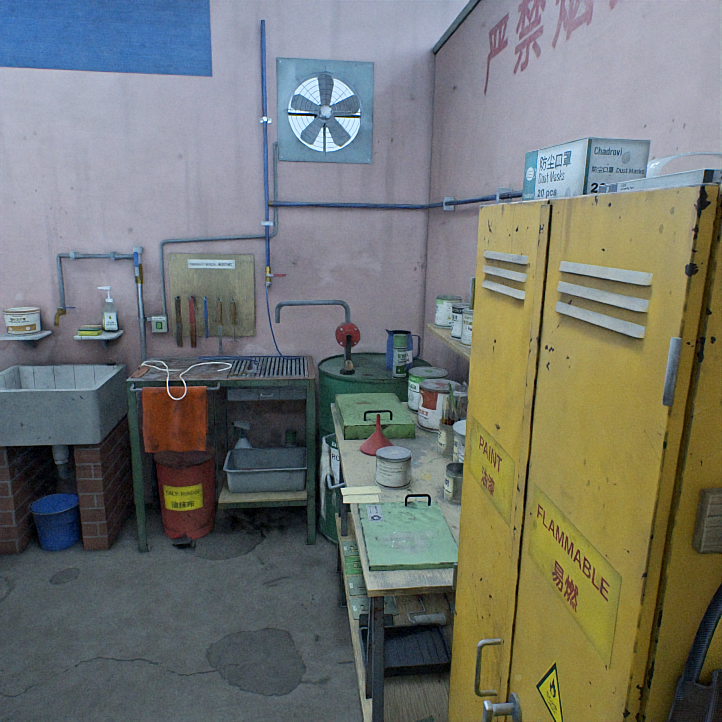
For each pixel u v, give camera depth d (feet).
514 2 6.047
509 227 2.893
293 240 9.869
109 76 8.978
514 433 2.850
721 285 1.586
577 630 2.224
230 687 6.479
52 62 8.832
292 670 6.742
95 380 9.883
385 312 10.342
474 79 7.407
